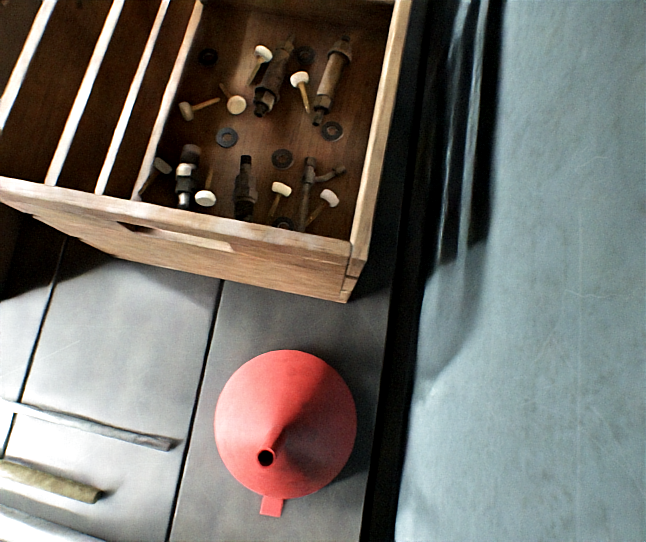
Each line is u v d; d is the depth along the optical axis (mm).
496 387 259
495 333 274
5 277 493
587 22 215
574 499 167
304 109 531
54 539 411
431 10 816
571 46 229
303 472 397
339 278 346
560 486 178
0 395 467
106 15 382
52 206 299
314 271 339
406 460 457
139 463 449
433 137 603
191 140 523
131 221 296
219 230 277
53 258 502
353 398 463
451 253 413
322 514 436
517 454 219
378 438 640
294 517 436
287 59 526
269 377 422
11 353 477
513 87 310
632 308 152
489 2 411
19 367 473
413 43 565
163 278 495
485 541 239
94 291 492
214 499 441
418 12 577
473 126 403
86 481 446
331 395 426
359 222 277
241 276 444
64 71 345
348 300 487
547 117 246
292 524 435
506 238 281
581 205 196
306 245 274
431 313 455
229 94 525
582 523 160
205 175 512
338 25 560
